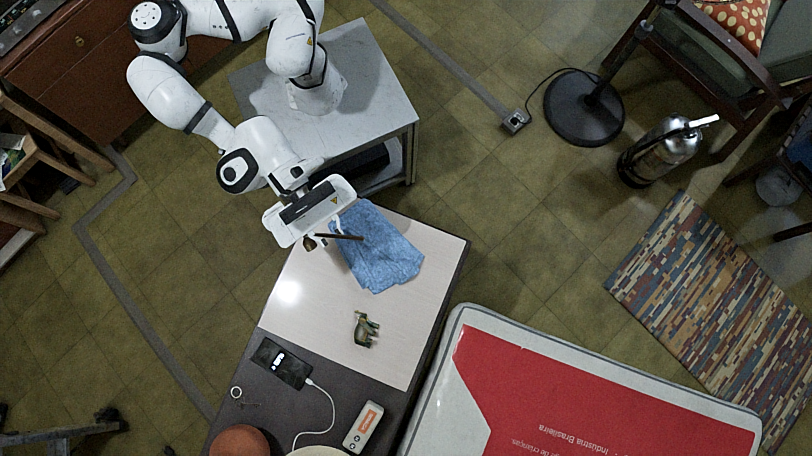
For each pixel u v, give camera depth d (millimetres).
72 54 1404
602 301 1846
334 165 1727
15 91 1764
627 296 1846
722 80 1709
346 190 1018
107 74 1587
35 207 1776
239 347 1812
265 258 1898
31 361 1790
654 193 1955
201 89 2090
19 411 1735
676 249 1891
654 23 1751
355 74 1420
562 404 1093
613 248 1898
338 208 1016
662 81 2090
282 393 1204
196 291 1866
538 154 2000
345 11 2185
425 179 1975
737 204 1941
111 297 1860
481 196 1955
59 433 1427
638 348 1798
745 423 1054
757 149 2007
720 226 1917
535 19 2170
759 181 1882
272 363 1212
